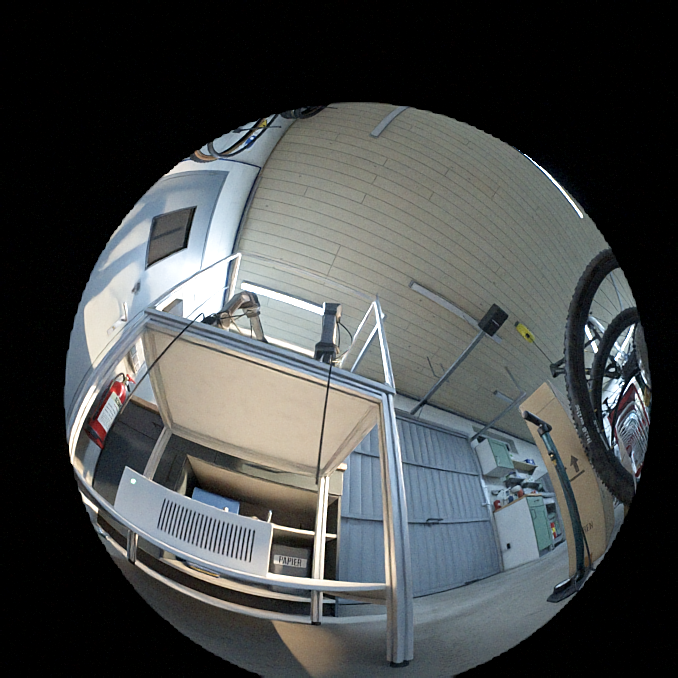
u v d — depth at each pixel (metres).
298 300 2.313
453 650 0.227
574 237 1.334
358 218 1.750
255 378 0.701
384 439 0.618
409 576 0.371
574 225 1.180
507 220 1.551
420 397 3.447
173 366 0.649
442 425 3.214
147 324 0.474
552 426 0.732
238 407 0.803
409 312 2.493
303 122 0.813
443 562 1.774
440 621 0.546
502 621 0.307
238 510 1.153
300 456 1.051
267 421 0.861
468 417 3.748
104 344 0.599
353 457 2.233
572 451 0.602
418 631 0.467
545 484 3.179
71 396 0.324
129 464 0.761
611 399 2.941
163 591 0.320
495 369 3.058
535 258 1.792
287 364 0.644
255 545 0.385
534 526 1.820
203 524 0.357
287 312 2.484
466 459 2.977
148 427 0.959
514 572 1.354
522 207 1.364
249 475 1.141
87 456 0.484
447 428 3.221
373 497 2.018
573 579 0.253
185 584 0.593
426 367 3.069
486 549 2.040
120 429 0.824
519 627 0.193
